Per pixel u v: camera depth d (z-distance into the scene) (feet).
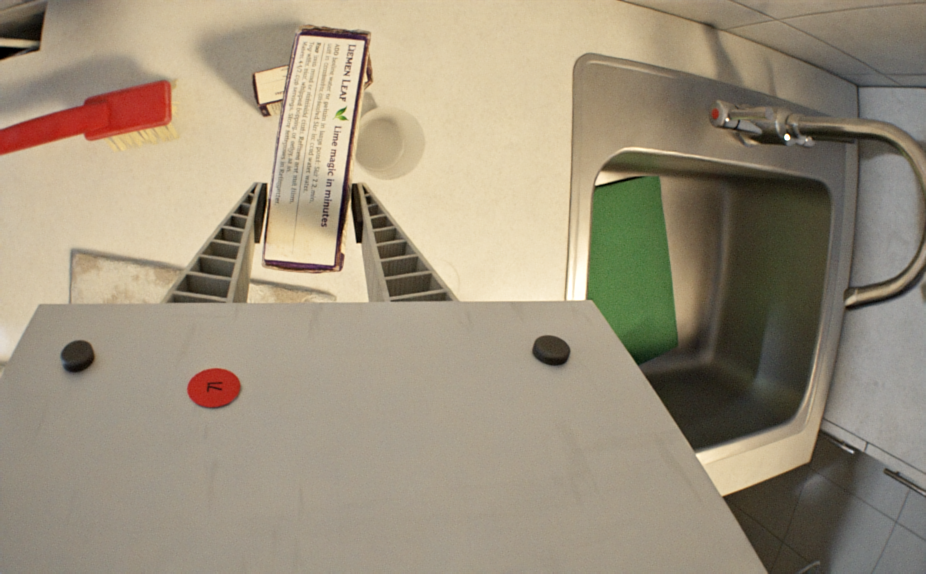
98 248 1.308
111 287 1.315
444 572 0.175
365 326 0.285
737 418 2.414
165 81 1.113
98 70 1.186
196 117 1.322
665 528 0.201
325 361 0.258
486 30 1.502
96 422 0.194
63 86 1.157
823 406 2.425
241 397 0.227
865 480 3.190
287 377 0.244
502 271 1.692
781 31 1.582
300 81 0.565
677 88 1.725
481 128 1.570
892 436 1.978
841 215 2.141
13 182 1.164
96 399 0.204
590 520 0.202
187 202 1.369
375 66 1.439
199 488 0.183
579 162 1.677
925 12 0.925
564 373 0.278
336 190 0.580
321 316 0.286
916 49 1.245
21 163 1.161
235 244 0.467
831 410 2.406
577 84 1.614
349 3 1.370
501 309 0.318
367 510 0.192
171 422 0.206
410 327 0.291
